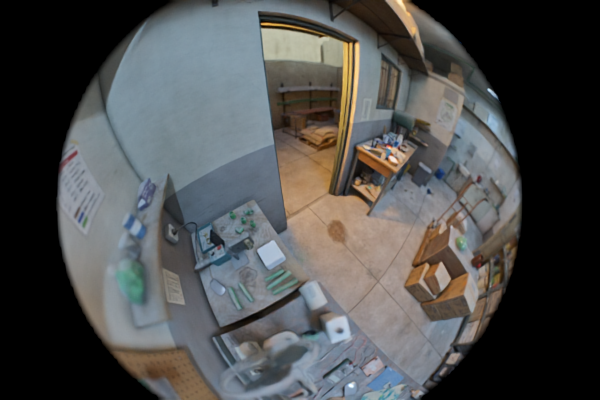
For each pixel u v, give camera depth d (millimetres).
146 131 320
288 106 3638
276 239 785
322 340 370
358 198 1964
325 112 4536
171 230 551
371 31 339
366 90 901
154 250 231
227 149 685
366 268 1291
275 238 790
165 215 595
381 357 228
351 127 1176
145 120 285
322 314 456
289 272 634
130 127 237
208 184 744
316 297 480
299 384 120
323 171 2428
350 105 1019
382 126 1523
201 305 471
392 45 457
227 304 537
